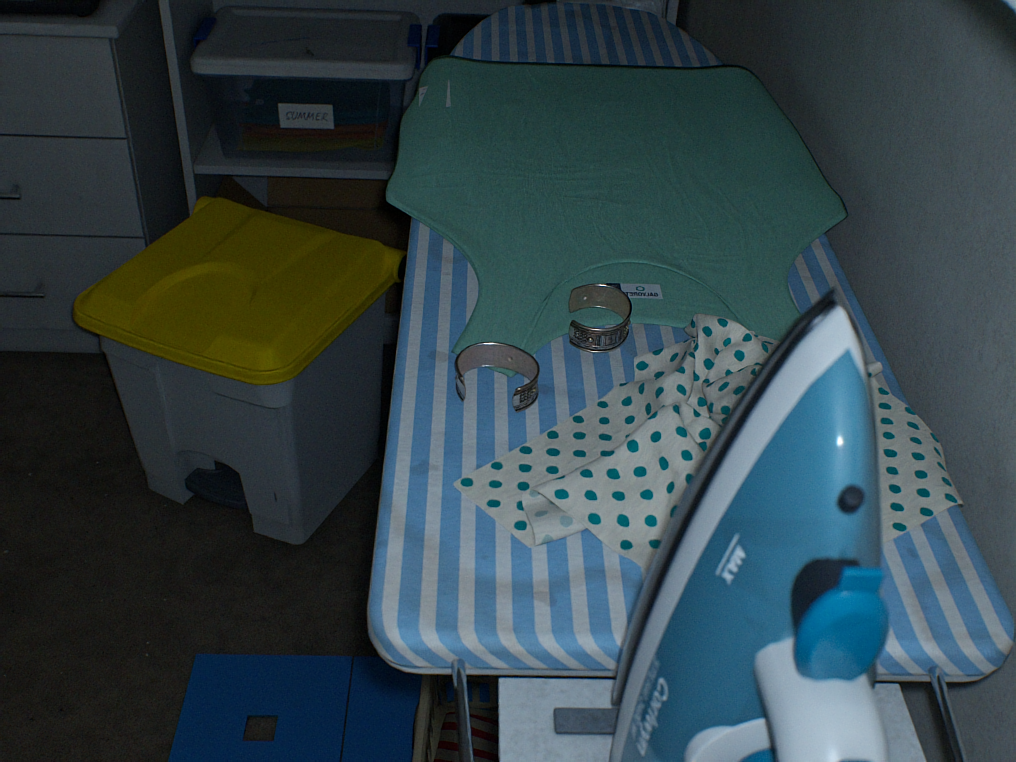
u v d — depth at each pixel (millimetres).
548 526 685
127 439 2085
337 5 2251
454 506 711
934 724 870
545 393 810
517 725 605
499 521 700
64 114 1959
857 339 428
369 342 1873
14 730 1575
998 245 784
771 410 428
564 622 638
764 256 973
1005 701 758
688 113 1214
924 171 916
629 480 720
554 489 704
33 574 1809
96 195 2055
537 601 650
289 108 2068
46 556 1841
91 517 1917
